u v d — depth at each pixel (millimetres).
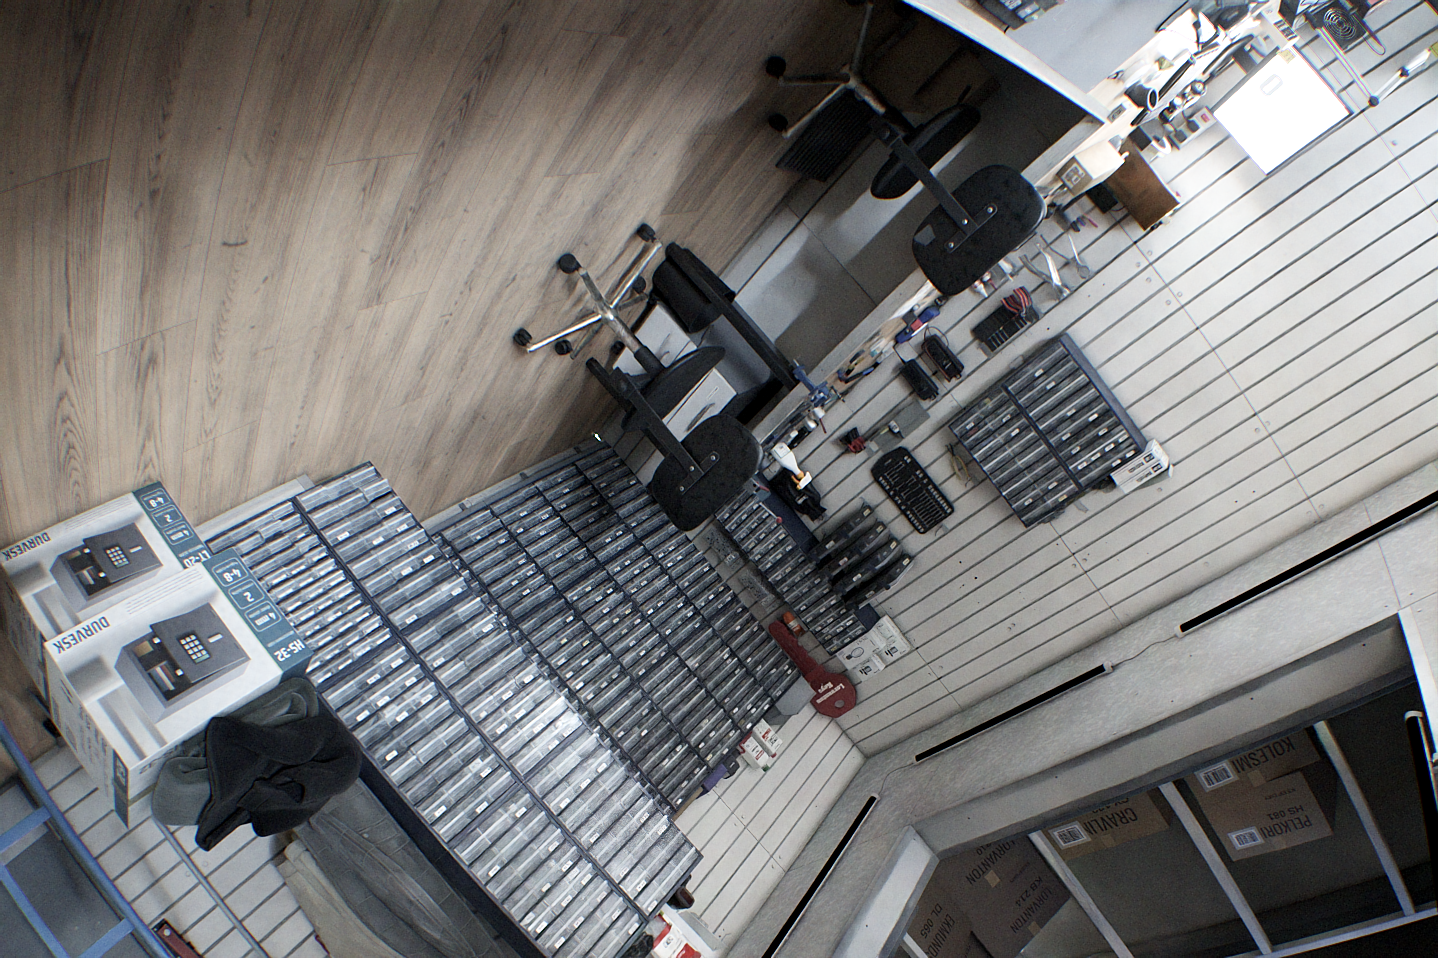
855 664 4173
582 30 1400
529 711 2338
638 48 1584
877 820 3724
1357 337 2304
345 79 1093
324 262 1526
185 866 2379
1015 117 2478
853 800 4232
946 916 3554
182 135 926
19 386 1057
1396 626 1943
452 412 2752
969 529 3588
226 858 2482
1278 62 1677
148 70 755
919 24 2173
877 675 4332
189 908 2340
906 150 1993
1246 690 2308
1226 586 2964
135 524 1604
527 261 2197
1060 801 2925
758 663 4253
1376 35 1643
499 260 2079
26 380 1063
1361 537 2340
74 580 1449
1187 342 2657
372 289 1757
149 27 684
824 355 3448
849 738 4687
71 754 2233
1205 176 2277
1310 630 2228
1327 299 2293
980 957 3691
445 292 2024
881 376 3376
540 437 3710
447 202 1666
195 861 2408
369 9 977
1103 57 1265
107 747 1393
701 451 2492
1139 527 3168
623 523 4033
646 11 1464
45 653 1354
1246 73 1844
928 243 2135
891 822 3575
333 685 1994
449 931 2047
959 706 4170
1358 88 1801
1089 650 3537
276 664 1707
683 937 2439
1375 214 2029
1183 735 2513
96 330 1130
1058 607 3573
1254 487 2819
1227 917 4015
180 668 1538
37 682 1542
